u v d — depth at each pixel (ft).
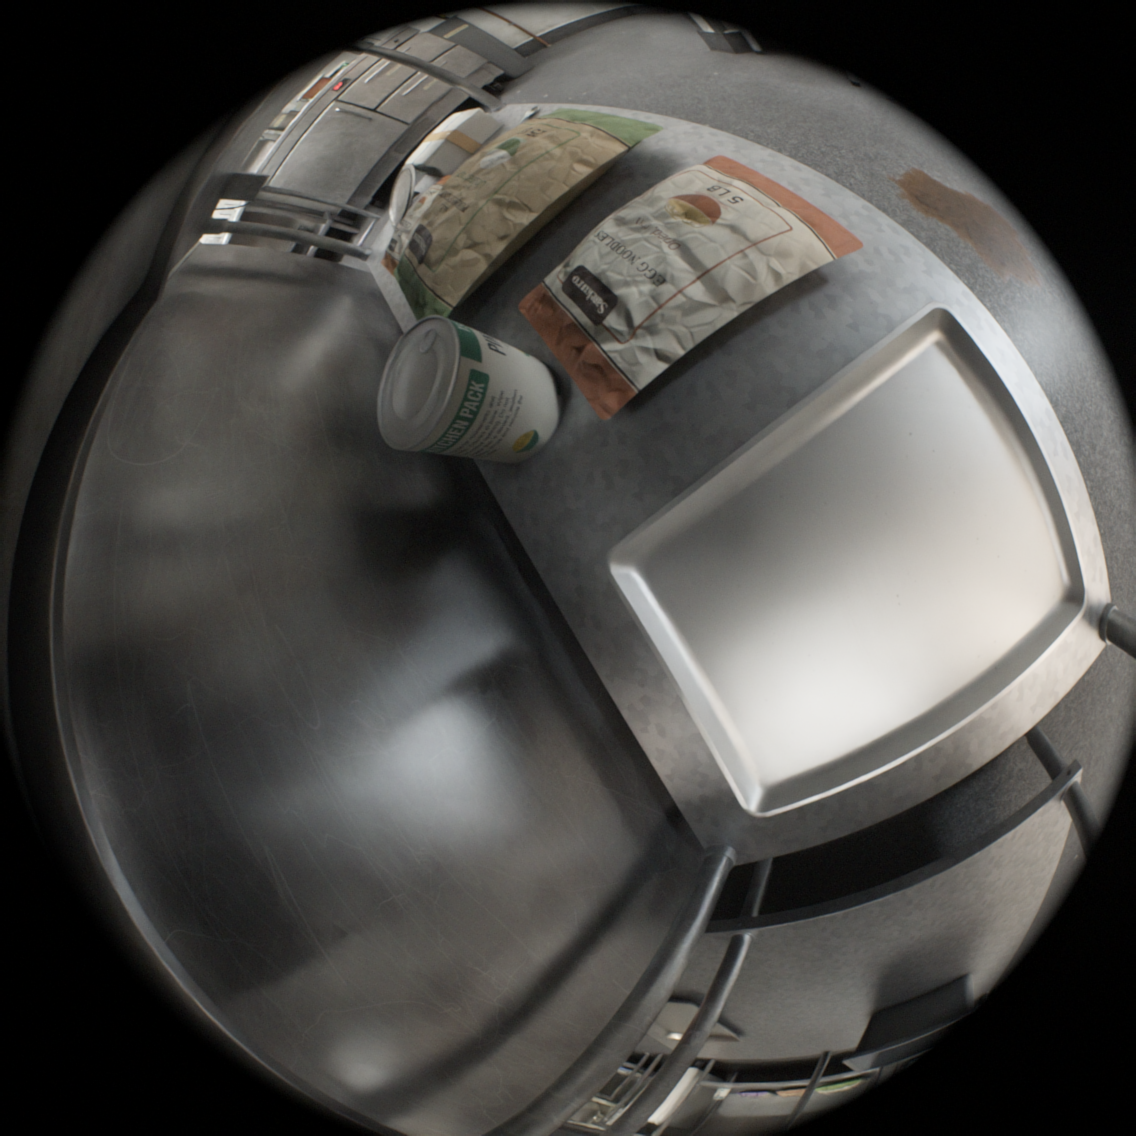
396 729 1.009
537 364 1.307
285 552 1.006
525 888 0.951
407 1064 0.259
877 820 0.901
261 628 0.837
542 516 1.576
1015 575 0.491
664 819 1.574
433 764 1.029
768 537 0.968
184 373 0.810
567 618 1.585
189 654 0.620
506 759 1.224
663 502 1.275
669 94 0.970
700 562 1.096
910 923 0.708
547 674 1.607
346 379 1.640
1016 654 0.486
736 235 0.680
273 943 0.360
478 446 1.281
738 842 1.262
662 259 0.828
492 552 1.788
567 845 1.162
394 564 1.335
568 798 1.299
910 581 0.734
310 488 1.192
